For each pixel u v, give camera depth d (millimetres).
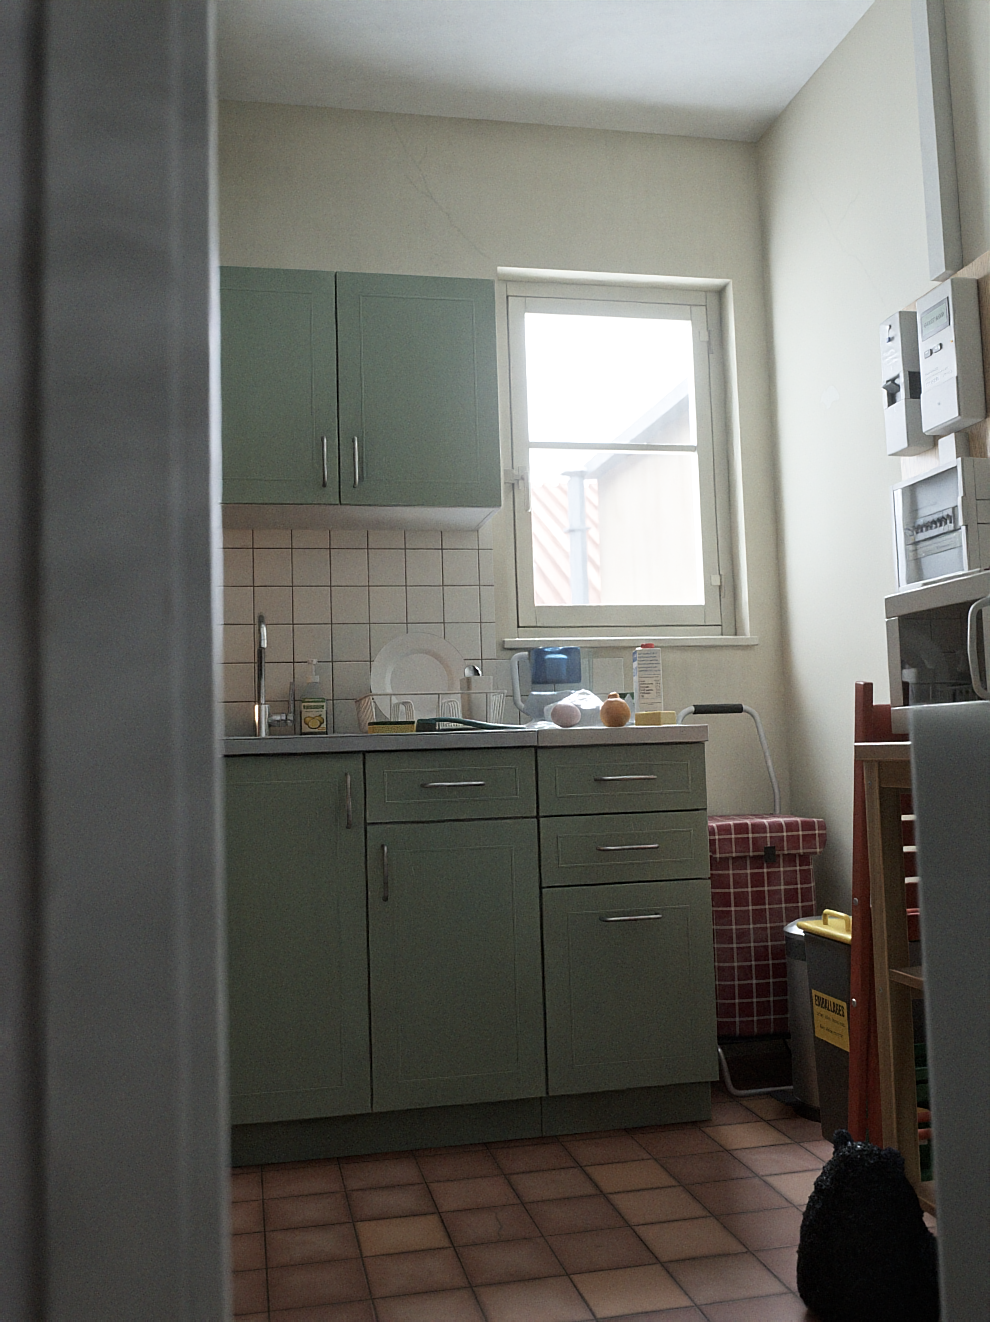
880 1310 1661
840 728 3081
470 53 3031
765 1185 2297
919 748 731
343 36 2940
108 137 629
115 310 622
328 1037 2491
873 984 2122
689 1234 2079
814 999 2565
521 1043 2573
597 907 2633
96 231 623
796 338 3292
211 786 623
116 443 616
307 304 2870
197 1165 606
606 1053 2609
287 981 2484
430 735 2570
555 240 3368
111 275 623
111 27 634
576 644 3258
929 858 721
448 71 3109
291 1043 2475
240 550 3106
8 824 605
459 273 3301
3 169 632
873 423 2899
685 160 3473
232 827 2488
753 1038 2932
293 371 2849
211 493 636
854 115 2962
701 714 3336
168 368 625
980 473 2372
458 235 3310
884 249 2836
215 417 673
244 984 2466
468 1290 1889
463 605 3215
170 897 603
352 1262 2006
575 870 2630
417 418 2901
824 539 3152
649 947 2650
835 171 3061
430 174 3309
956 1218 698
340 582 3152
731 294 3474
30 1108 595
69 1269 578
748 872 2962
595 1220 2155
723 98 3280
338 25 2894
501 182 3350
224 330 2823
